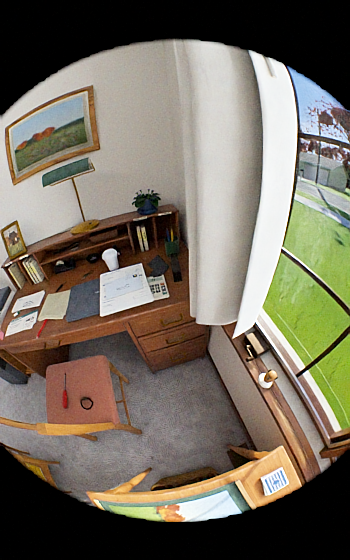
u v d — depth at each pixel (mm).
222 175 250
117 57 244
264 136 168
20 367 928
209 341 1104
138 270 789
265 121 151
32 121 350
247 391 660
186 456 655
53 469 387
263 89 112
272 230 290
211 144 216
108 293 681
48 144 502
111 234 864
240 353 597
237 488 167
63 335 567
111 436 751
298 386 402
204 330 915
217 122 187
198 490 185
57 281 823
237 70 103
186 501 150
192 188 305
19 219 678
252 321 481
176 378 1095
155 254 932
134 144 693
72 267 892
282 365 508
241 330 480
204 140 214
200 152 231
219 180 257
